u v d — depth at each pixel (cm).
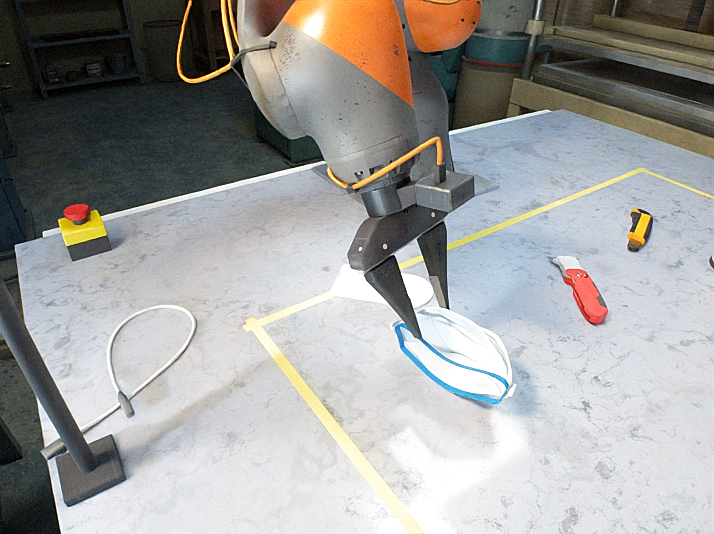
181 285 75.4
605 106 195.9
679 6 236.0
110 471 47.3
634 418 55.5
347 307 71.8
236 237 87.8
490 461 50.8
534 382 60.2
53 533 118.7
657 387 59.5
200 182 296.2
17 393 156.3
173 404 56.1
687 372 61.7
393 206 49.5
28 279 75.8
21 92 469.0
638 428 54.3
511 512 46.0
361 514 45.7
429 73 96.6
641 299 74.7
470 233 90.7
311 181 108.4
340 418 55.2
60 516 44.3
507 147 129.5
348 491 47.7
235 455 50.8
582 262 83.2
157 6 499.7
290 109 44.2
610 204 102.5
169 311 70.1
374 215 50.8
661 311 72.3
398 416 55.6
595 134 141.4
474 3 81.1
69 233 77.7
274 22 49.7
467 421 55.1
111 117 403.7
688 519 45.1
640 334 67.9
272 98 43.5
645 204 103.0
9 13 430.8
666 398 58.0
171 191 285.2
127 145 348.2
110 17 480.6
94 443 50.0
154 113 413.1
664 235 91.9
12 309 35.4
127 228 89.8
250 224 91.8
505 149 128.2
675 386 59.7
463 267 81.2
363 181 45.4
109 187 288.9
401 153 46.3
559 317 70.8
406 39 86.7
